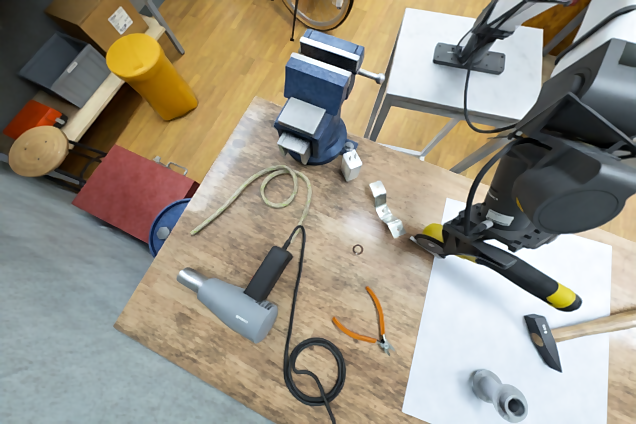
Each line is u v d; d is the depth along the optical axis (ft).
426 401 1.298
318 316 1.427
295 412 1.306
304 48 1.285
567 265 1.453
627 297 1.400
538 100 0.705
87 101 4.602
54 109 4.294
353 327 1.406
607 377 1.299
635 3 0.556
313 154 1.476
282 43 5.738
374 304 1.434
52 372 1.013
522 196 0.680
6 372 0.928
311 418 1.297
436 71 1.864
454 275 1.460
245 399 1.330
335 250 1.524
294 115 1.265
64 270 1.838
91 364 1.139
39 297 1.421
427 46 1.929
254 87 5.436
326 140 1.464
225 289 1.314
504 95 1.789
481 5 5.843
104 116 5.365
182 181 3.467
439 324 1.393
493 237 0.916
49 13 4.099
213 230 1.583
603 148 0.627
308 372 1.328
